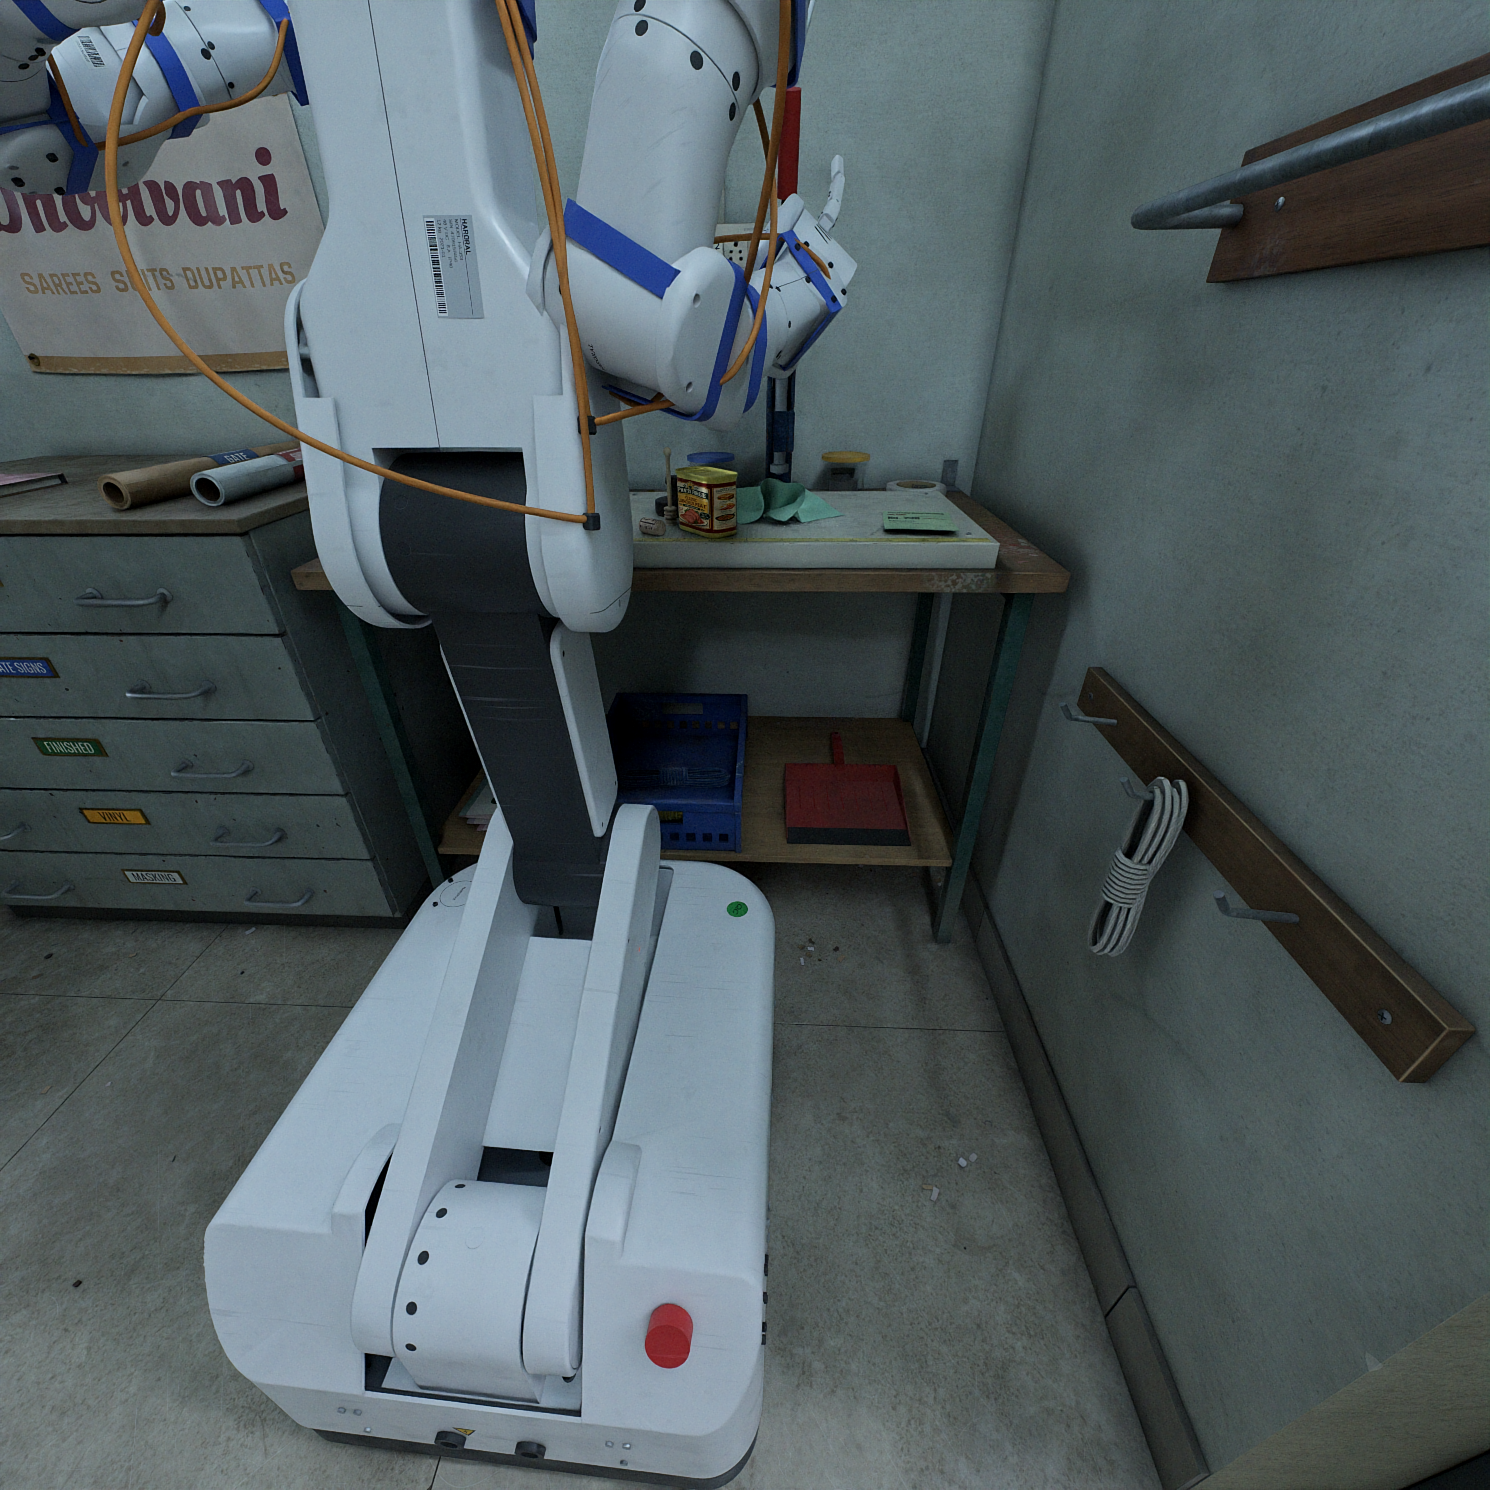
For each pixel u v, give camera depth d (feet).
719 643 5.407
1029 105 3.606
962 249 3.957
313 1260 1.904
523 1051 2.496
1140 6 2.604
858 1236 2.920
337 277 1.442
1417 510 1.467
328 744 3.555
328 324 1.483
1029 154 3.705
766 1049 2.397
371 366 1.512
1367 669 1.583
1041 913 3.395
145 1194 3.101
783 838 4.200
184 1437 2.401
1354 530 1.624
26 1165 3.218
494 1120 2.377
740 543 2.966
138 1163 3.220
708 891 3.063
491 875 2.454
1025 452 3.700
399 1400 1.911
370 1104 2.216
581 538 1.558
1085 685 2.852
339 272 1.438
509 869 2.496
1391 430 1.531
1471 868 1.343
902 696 5.580
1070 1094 3.048
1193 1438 2.142
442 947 2.795
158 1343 2.632
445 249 1.401
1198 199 1.654
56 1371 2.562
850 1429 2.399
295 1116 2.184
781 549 2.969
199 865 4.063
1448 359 1.404
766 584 3.009
